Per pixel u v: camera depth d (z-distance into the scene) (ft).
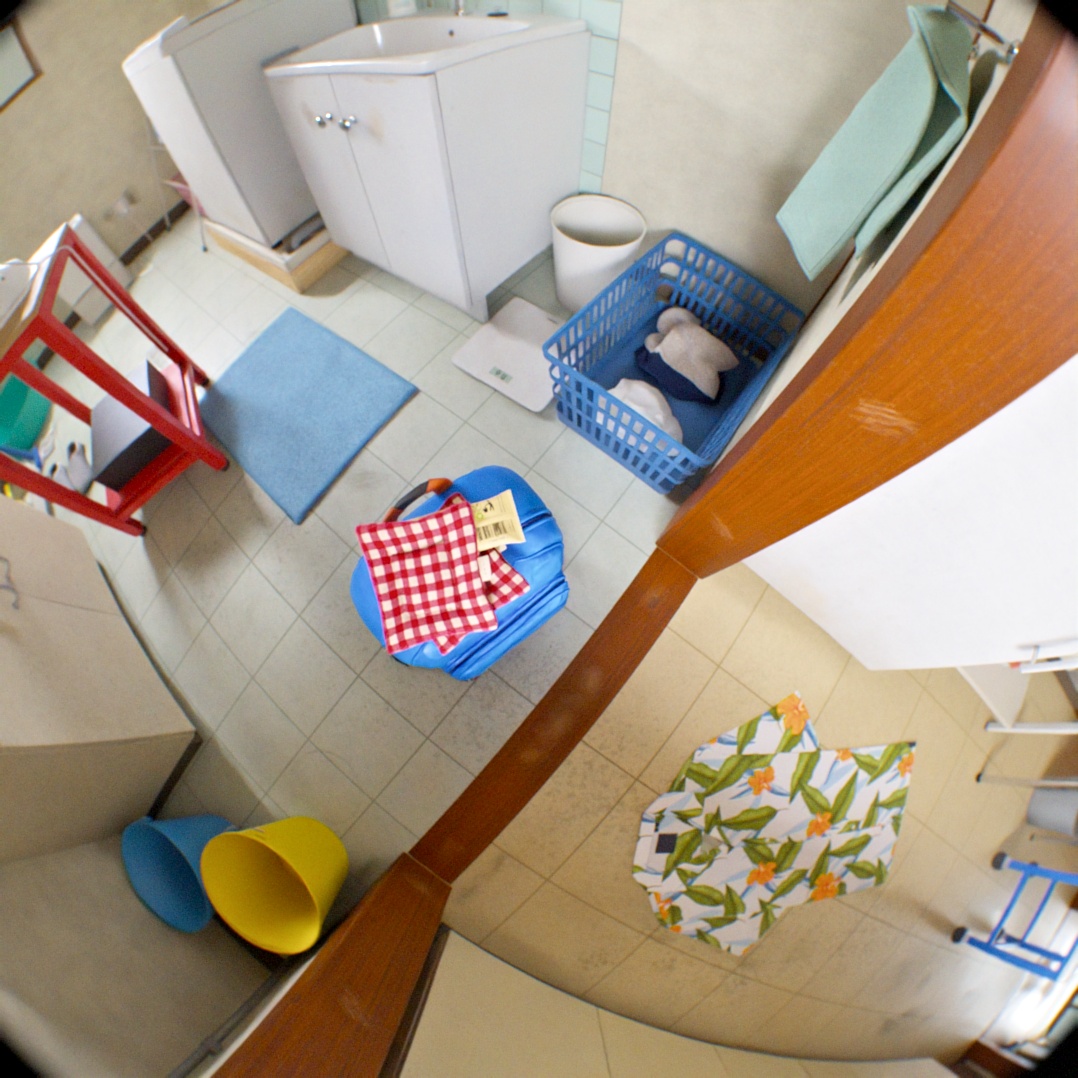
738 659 2.959
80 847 1.564
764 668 2.935
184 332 3.891
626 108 2.285
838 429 1.233
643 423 2.506
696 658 2.969
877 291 0.887
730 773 2.730
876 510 1.647
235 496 3.323
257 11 1.349
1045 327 0.447
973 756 2.578
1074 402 0.573
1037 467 0.821
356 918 1.646
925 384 0.855
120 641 2.518
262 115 2.343
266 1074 0.464
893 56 0.811
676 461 2.638
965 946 1.805
